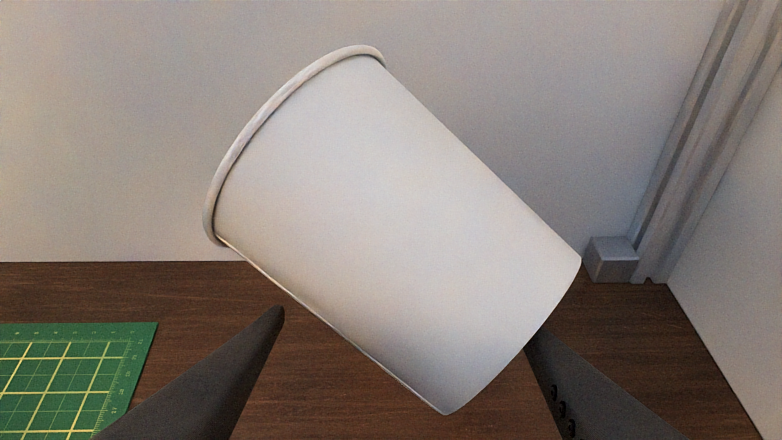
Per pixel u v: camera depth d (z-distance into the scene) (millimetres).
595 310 389
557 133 355
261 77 320
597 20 307
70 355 339
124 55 307
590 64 325
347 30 304
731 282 340
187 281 396
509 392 333
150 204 376
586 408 104
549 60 322
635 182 384
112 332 354
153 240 397
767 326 310
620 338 369
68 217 380
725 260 346
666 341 369
